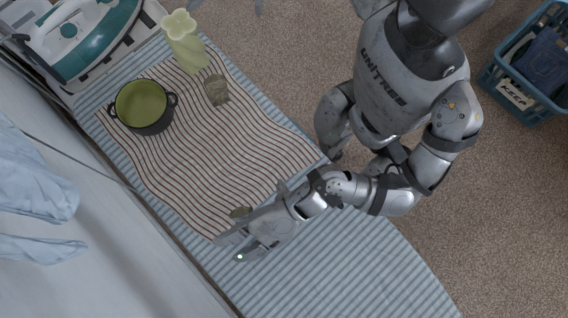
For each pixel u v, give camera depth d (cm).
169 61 103.3
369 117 99.8
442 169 77.5
